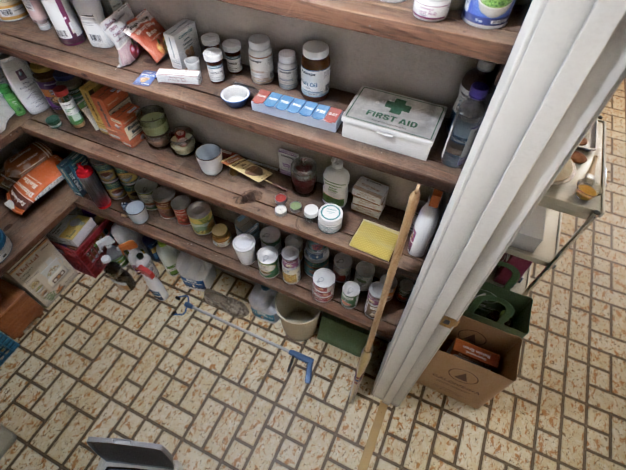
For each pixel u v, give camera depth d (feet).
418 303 3.720
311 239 4.163
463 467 5.628
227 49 3.469
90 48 3.953
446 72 3.020
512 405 6.129
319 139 3.122
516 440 5.836
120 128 4.698
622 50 1.646
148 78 3.611
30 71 5.008
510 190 2.336
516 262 6.374
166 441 5.825
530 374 6.414
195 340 6.755
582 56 1.691
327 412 6.067
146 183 6.080
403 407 6.111
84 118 5.227
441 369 5.624
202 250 5.787
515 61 1.875
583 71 1.730
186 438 5.849
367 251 3.947
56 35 4.110
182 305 7.150
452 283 3.218
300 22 3.231
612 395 6.218
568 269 7.614
